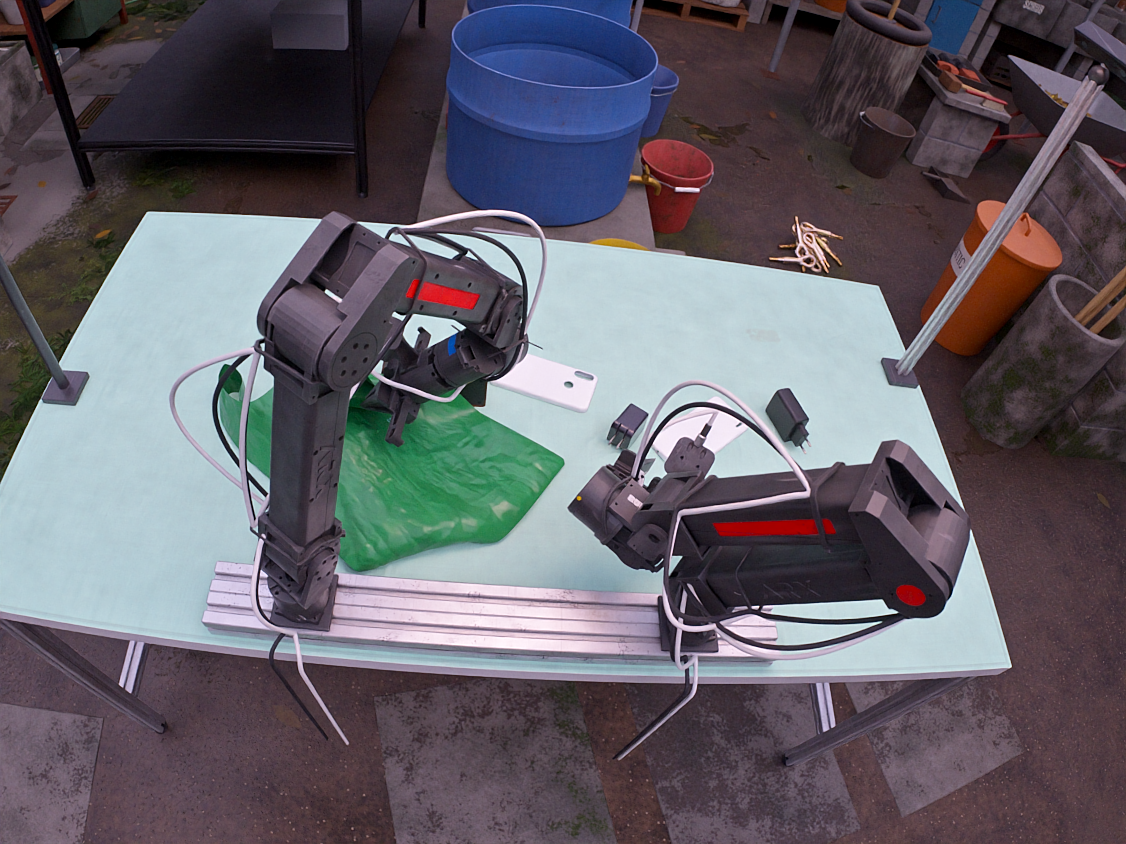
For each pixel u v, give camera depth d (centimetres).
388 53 272.5
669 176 234.3
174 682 139.2
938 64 312.4
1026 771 152.1
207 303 106.6
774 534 58.2
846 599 57.5
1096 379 200.4
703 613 65.7
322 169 253.9
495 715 147.0
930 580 47.9
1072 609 183.7
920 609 50.3
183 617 76.9
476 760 140.6
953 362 241.1
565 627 79.8
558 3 199.2
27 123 256.7
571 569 88.8
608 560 90.3
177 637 75.4
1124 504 213.3
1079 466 220.5
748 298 125.8
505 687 151.0
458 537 85.8
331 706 142.7
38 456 85.6
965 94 304.1
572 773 141.8
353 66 203.4
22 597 73.9
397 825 130.2
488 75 161.3
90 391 93.3
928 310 247.0
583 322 115.5
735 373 113.7
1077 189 206.9
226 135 222.7
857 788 146.6
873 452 108.1
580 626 80.1
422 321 110.5
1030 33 408.4
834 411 112.1
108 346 98.6
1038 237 209.3
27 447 86.1
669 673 82.3
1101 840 141.9
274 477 61.2
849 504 50.8
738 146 308.8
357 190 242.8
